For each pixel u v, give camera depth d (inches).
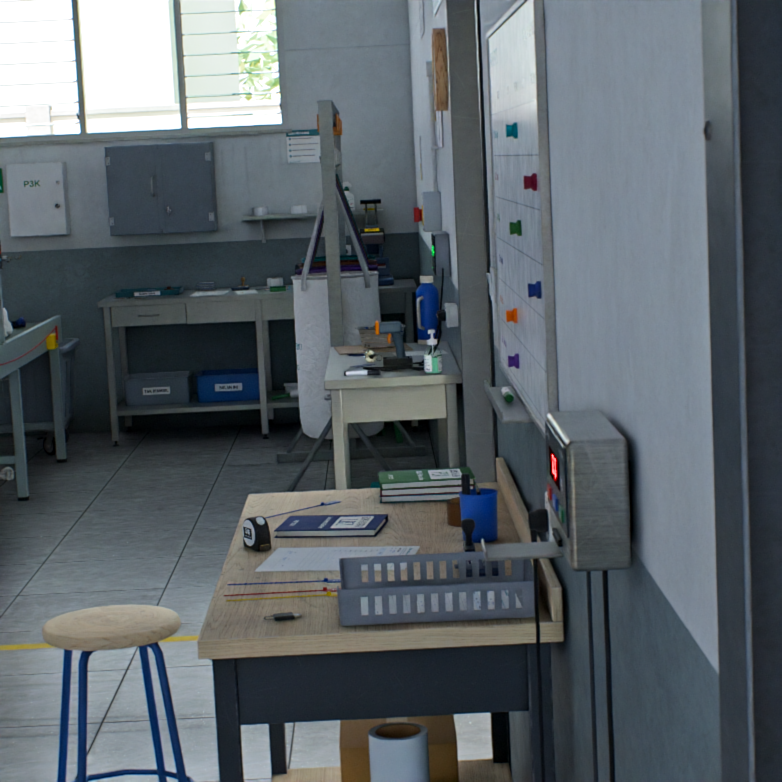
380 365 278.94
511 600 123.98
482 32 182.48
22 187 461.09
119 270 469.95
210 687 237.76
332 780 173.92
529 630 122.89
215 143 466.27
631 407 87.71
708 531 68.41
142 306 444.73
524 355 143.97
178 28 464.71
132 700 233.63
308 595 133.28
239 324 472.08
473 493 151.08
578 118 103.69
